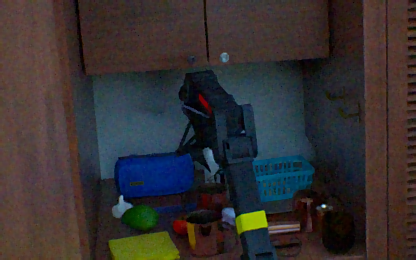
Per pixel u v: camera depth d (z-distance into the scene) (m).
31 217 0.620
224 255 2.240
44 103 0.776
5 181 0.518
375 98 2.049
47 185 0.741
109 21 2.365
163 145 2.856
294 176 2.745
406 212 2.135
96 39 2.375
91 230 2.257
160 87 2.824
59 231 0.808
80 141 2.149
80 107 2.233
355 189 2.278
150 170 2.602
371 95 2.046
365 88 2.040
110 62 2.396
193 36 2.394
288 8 2.393
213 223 2.210
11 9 0.612
